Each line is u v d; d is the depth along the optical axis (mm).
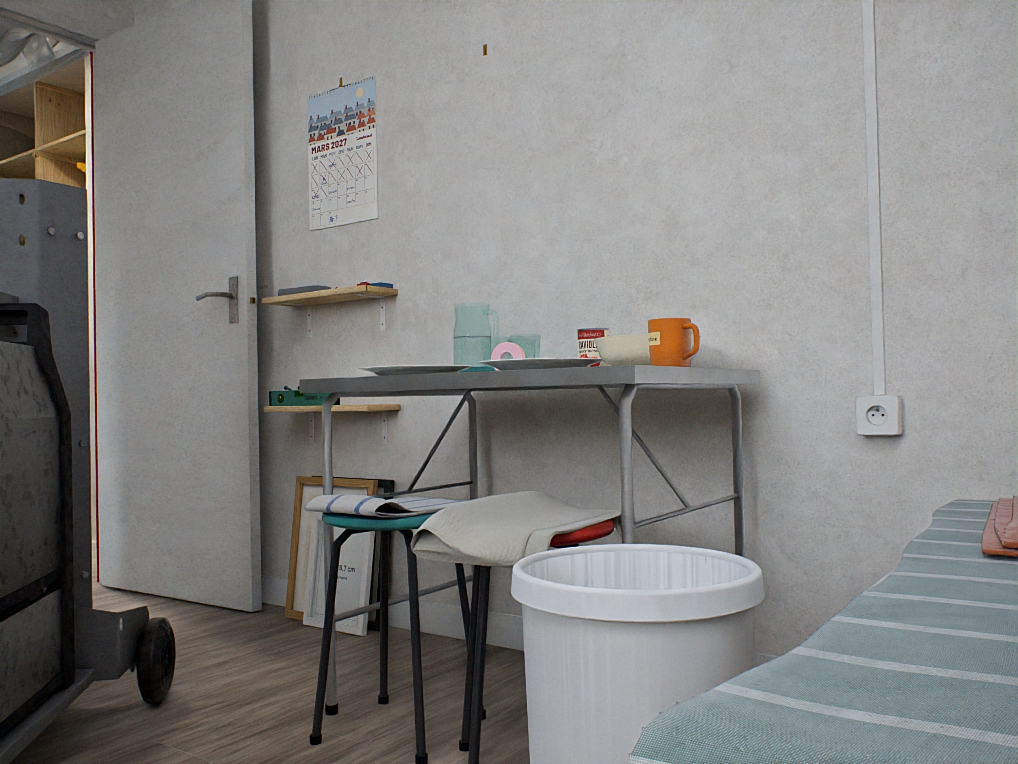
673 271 2052
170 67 2980
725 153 1978
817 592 1857
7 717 1397
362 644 2382
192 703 1939
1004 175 1654
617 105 2139
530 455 2288
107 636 1783
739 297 1958
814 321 1861
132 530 3095
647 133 2092
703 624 1057
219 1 2837
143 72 3066
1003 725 523
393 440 2573
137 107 3085
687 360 1637
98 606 2898
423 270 2506
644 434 2095
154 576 3022
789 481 1892
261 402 2924
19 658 1444
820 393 1854
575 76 2210
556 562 1324
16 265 1777
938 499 1720
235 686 2050
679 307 2043
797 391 1882
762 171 1928
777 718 534
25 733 1430
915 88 1745
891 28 1772
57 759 1645
